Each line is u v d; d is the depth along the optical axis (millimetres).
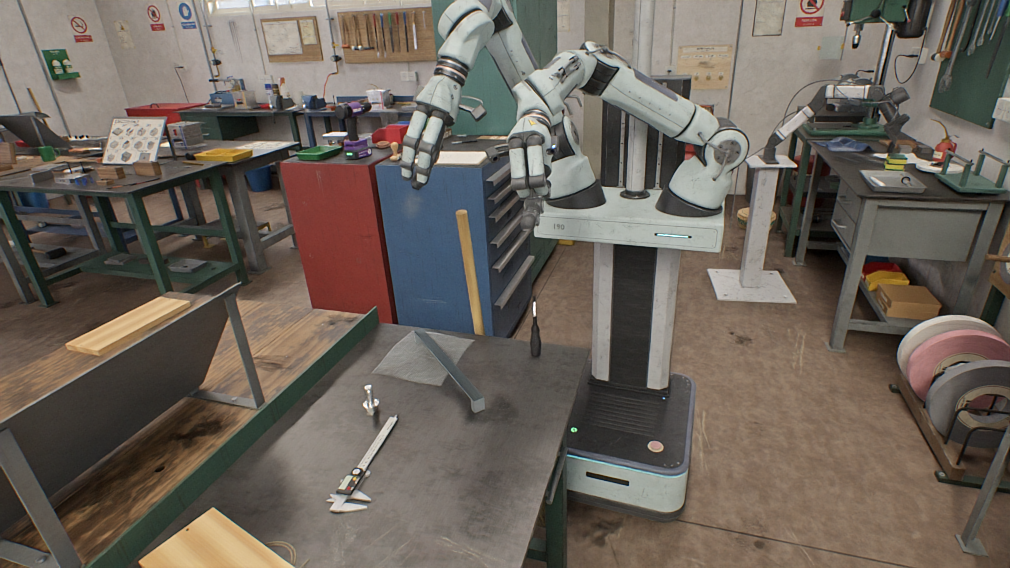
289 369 1243
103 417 895
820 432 2146
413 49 5333
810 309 3038
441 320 2573
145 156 3364
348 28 5438
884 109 2583
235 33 5875
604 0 4385
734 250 3849
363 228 2479
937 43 3067
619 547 1715
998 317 2275
